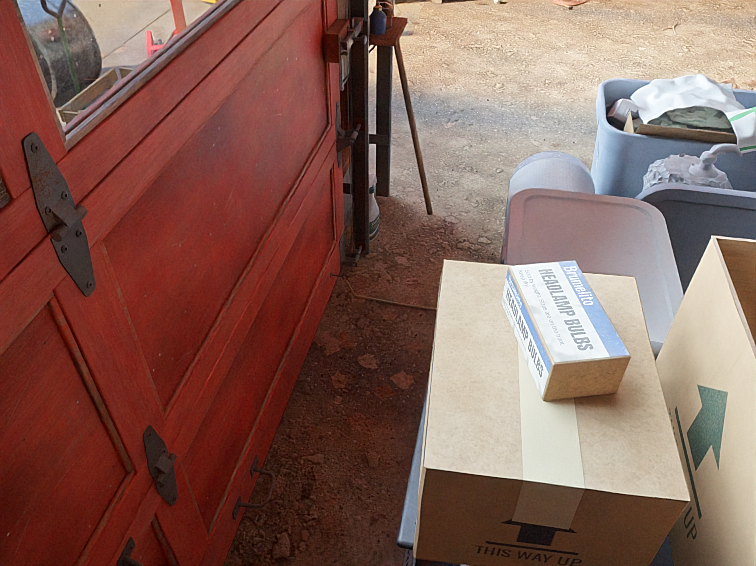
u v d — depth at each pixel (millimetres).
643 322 636
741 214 1854
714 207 1860
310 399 1896
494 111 3314
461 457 518
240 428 1526
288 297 1763
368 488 1676
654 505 498
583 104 3375
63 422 831
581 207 1589
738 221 1866
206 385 1250
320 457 1746
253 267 1416
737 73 3683
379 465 1728
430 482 523
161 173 986
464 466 511
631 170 2321
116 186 849
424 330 2112
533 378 577
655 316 1297
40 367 770
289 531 1584
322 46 1735
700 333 649
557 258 1432
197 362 1203
